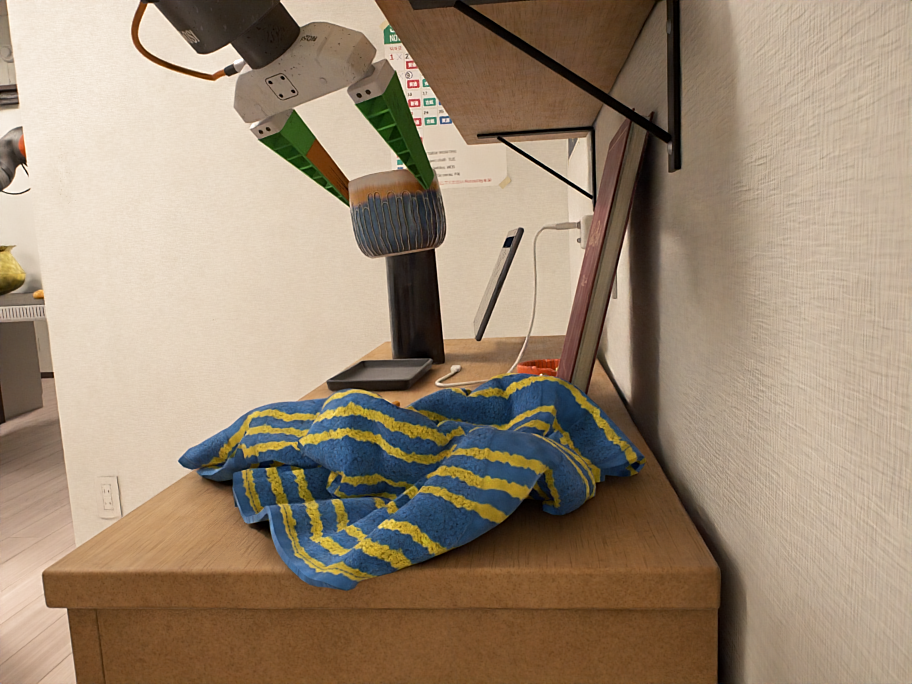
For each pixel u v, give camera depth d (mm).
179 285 1975
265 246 1937
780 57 276
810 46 247
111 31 1896
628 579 351
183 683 391
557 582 354
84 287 2002
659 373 572
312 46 555
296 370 1977
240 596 372
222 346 1988
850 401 226
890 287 198
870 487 214
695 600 349
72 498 2096
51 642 1874
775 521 302
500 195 1858
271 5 524
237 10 515
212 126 1906
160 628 388
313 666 382
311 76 570
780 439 292
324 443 447
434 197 673
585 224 842
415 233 660
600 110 954
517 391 524
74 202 1971
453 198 1871
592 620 364
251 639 384
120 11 1887
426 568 362
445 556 374
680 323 483
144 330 2003
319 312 1948
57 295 2013
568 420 506
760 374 315
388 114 614
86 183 1960
